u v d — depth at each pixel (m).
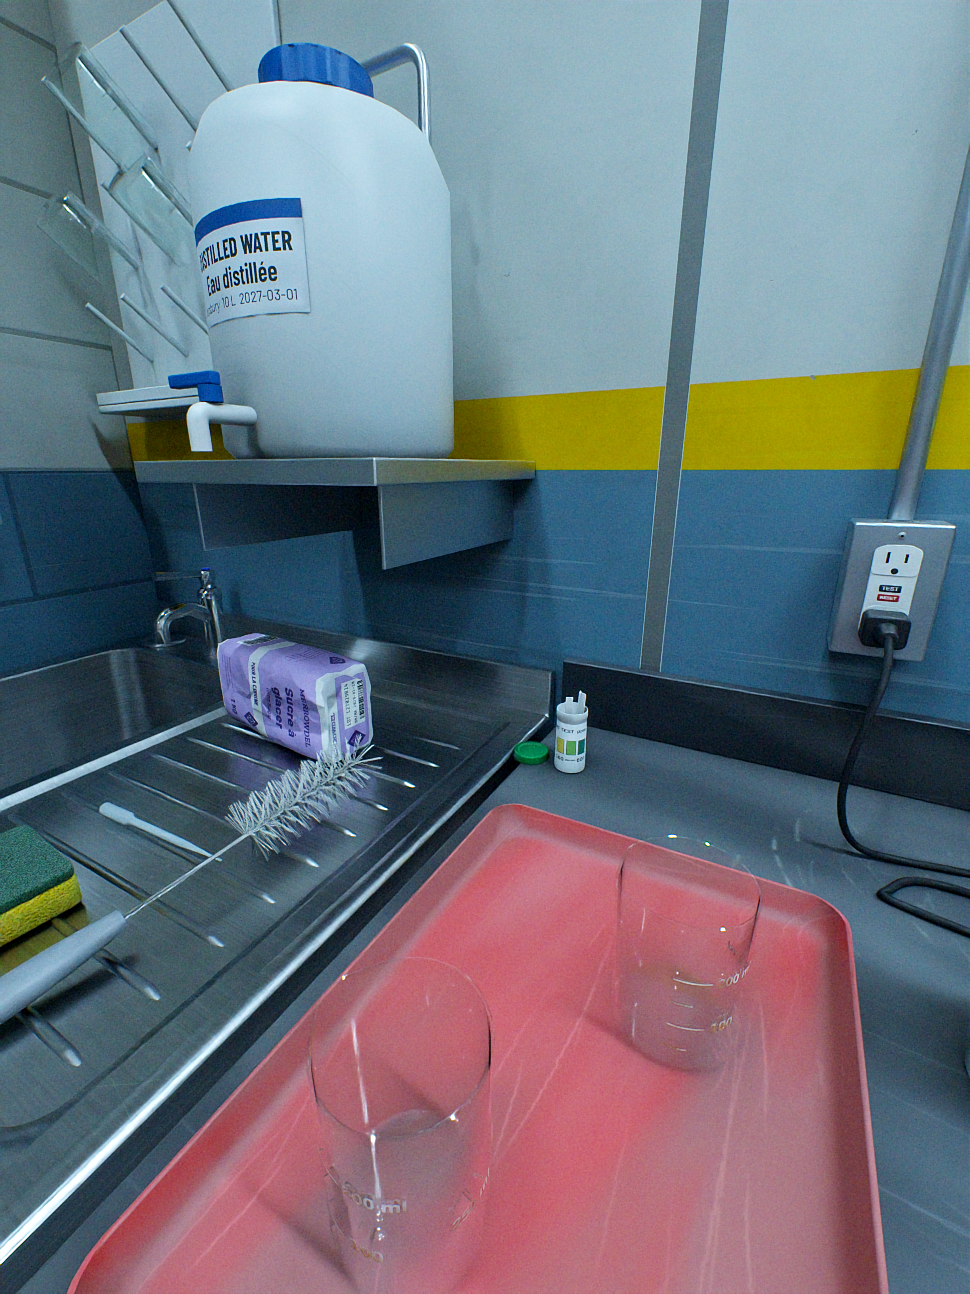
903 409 0.468
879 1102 0.276
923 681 0.513
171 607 0.862
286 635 0.908
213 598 0.908
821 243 0.465
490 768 0.581
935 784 0.514
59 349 0.884
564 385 0.599
